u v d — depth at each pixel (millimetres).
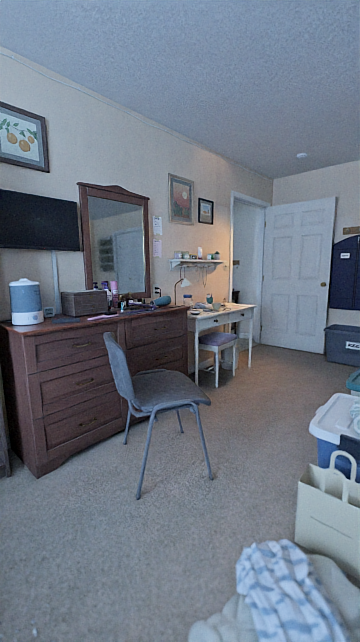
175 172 2774
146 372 1919
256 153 3256
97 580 1101
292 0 1401
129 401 1423
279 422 2215
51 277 2022
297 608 817
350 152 3258
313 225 3771
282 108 2346
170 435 2058
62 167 1993
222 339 2875
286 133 2782
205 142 2959
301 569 918
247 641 802
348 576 1105
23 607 1015
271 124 2605
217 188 3275
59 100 1931
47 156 1891
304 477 1262
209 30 1572
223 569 1136
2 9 1432
